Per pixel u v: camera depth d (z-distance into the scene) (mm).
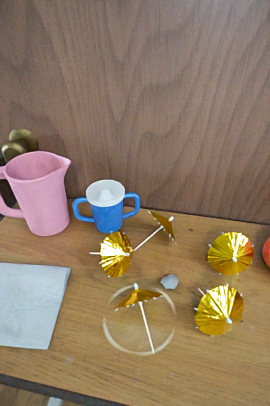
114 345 424
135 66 517
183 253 557
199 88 536
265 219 747
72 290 495
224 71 514
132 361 408
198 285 502
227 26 468
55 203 547
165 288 491
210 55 498
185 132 597
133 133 606
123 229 607
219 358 411
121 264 498
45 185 508
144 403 369
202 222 622
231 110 561
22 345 422
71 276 517
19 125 610
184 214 642
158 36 484
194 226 613
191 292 492
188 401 371
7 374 396
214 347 422
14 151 581
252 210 729
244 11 453
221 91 538
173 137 607
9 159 594
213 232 599
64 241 581
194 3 450
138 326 446
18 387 390
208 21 465
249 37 477
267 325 447
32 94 563
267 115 563
